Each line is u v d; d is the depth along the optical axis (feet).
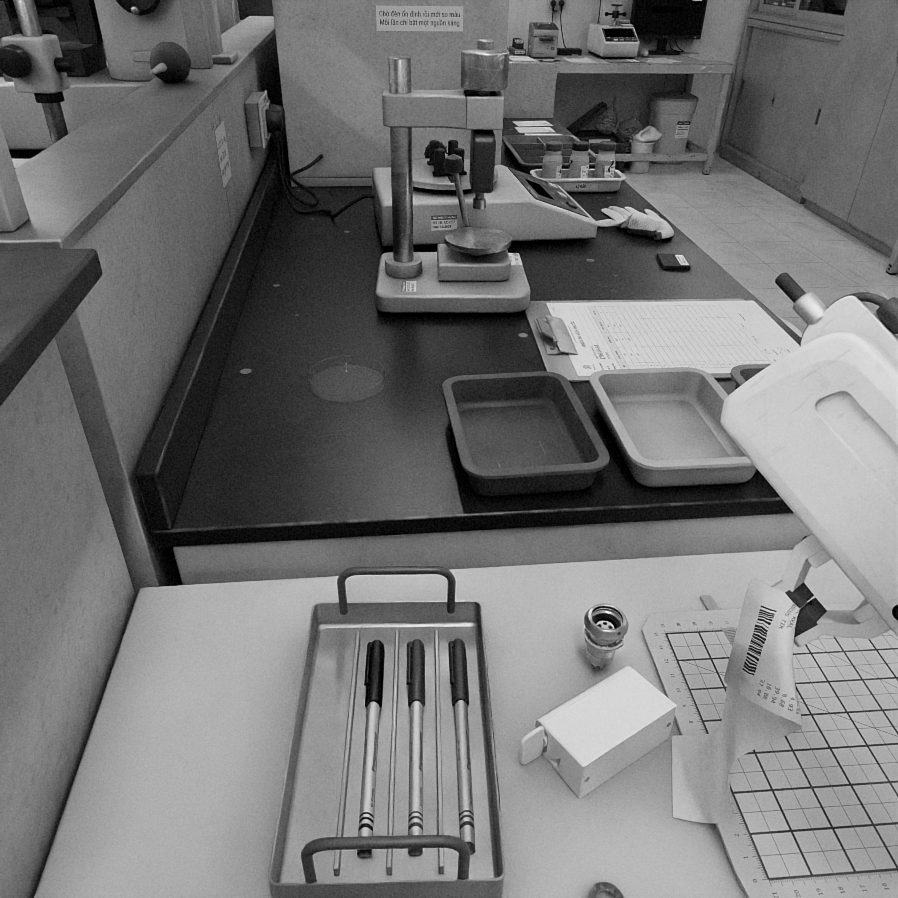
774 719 1.186
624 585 1.976
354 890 1.263
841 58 12.407
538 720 1.526
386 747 1.551
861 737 1.590
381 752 1.541
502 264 3.253
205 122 3.034
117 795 1.468
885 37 11.341
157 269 2.270
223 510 2.107
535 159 5.467
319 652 1.756
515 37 15.739
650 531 2.236
